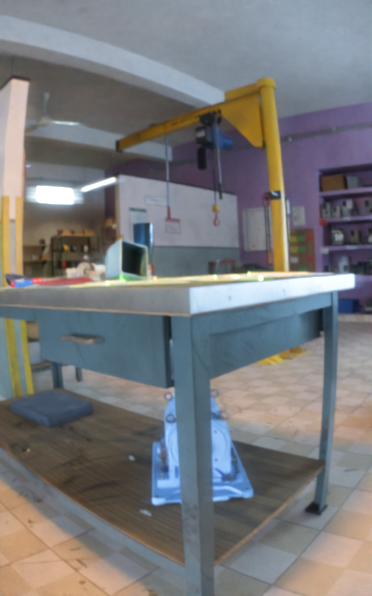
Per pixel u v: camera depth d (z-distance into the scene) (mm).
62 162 8211
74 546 1068
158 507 1014
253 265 6560
